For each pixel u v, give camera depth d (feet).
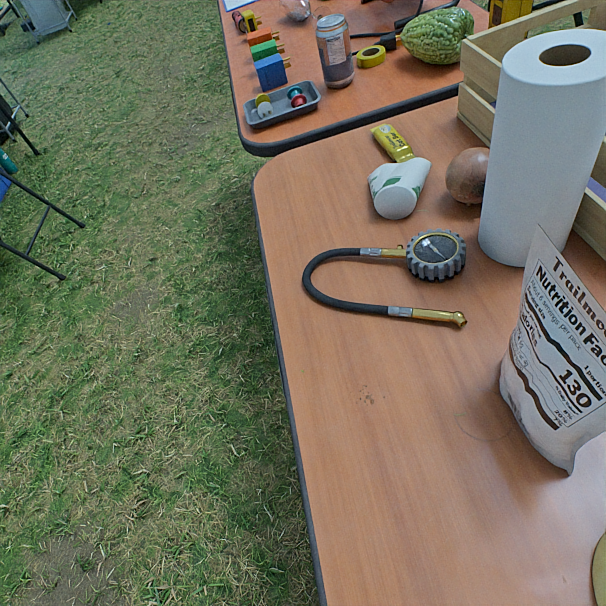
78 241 7.127
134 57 12.017
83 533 4.015
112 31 14.326
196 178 7.378
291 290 1.965
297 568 3.425
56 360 5.559
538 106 1.237
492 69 1.966
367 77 2.989
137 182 7.812
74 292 6.326
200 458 4.215
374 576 1.220
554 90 1.184
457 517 1.255
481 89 2.318
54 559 3.977
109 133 9.426
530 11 2.653
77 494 4.320
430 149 2.327
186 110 9.132
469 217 1.956
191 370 4.900
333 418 1.539
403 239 1.978
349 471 1.413
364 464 1.414
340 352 1.698
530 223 1.543
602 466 1.239
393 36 3.063
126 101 10.295
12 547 4.130
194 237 6.389
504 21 2.679
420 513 1.286
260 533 3.655
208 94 9.339
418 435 1.426
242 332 5.047
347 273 1.940
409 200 1.977
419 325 1.680
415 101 2.687
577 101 1.190
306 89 3.062
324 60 2.861
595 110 1.215
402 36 2.874
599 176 1.534
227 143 7.742
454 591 1.153
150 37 12.726
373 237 2.035
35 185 8.804
